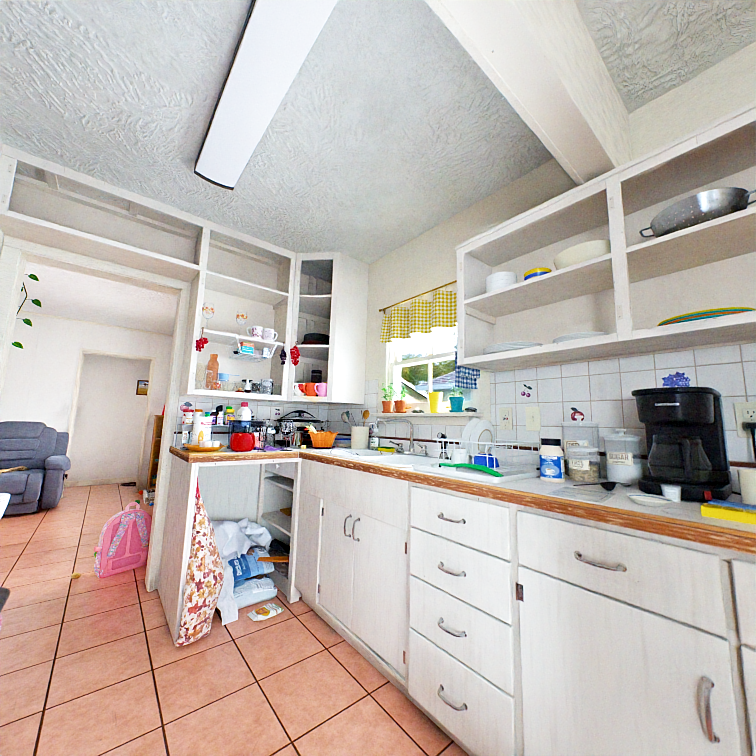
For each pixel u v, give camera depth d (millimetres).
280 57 1168
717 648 657
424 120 1472
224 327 2551
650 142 1348
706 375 1143
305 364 2948
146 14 1114
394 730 1198
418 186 1883
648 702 726
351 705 1301
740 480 847
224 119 1420
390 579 1422
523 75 895
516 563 1002
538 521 946
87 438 5346
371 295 2741
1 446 3847
